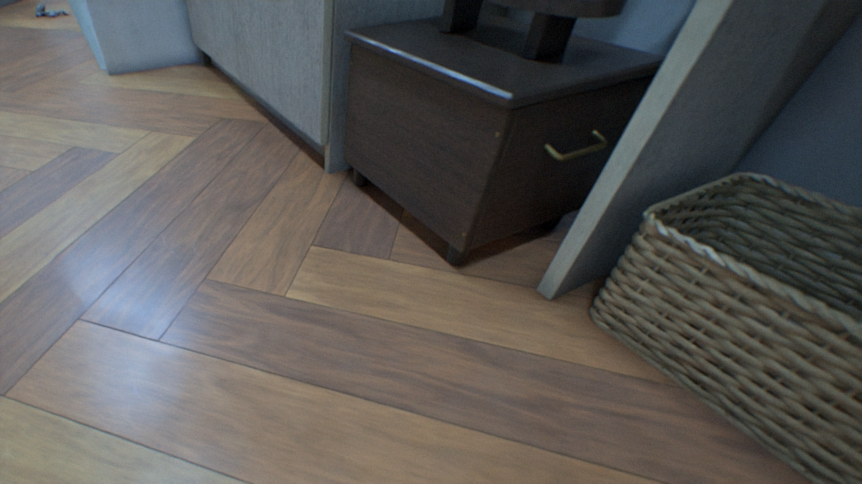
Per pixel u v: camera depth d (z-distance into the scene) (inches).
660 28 23.67
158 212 29.99
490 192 20.61
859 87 18.24
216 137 39.13
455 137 20.71
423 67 20.51
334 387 19.11
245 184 32.68
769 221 20.23
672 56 14.82
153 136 39.56
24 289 24.30
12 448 17.25
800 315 14.23
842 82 18.60
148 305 23.16
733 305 15.82
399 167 25.56
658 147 17.12
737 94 17.23
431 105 21.47
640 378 19.18
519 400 18.45
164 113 43.71
